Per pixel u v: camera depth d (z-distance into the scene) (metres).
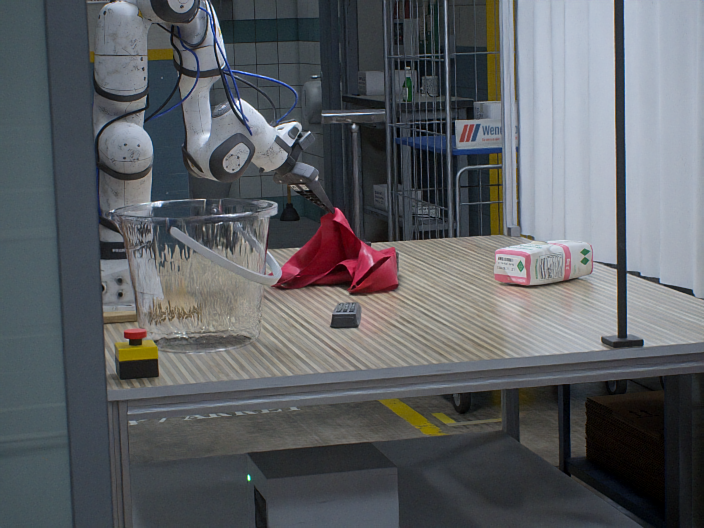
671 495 4.180
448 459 4.599
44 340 1.395
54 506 1.414
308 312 3.687
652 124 3.960
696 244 3.706
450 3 8.810
